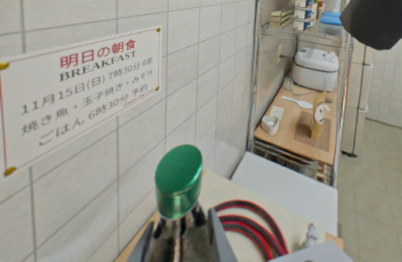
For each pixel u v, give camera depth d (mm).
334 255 77
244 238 384
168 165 132
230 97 709
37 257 252
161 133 424
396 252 1061
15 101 220
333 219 628
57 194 265
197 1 491
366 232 1139
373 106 2123
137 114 366
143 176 392
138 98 363
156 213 414
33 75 231
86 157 293
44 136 246
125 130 347
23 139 229
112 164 331
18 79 220
